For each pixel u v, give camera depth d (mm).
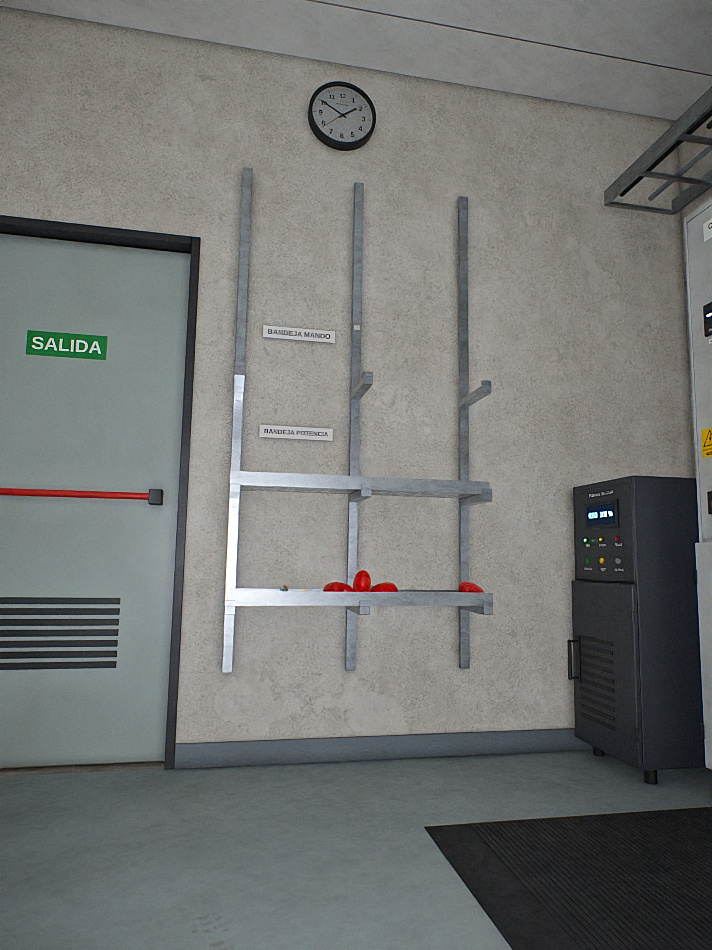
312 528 2633
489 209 2971
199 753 2435
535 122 3076
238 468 2566
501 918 1436
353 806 2077
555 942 1348
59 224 2562
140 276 2678
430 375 2816
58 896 1502
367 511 2688
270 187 2770
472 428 2826
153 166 2678
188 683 2468
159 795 2145
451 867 1676
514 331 2923
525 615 2774
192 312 2627
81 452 2550
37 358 2558
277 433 2636
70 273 2622
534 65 2898
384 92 2933
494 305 2918
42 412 2538
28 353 2553
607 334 3018
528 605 2782
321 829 1897
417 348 2819
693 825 1961
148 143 2685
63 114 2629
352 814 2012
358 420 2689
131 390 2616
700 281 2362
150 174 2672
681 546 2434
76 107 2643
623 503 2483
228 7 2619
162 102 2718
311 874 1627
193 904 1477
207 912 1445
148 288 2678
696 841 1851
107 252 2662
